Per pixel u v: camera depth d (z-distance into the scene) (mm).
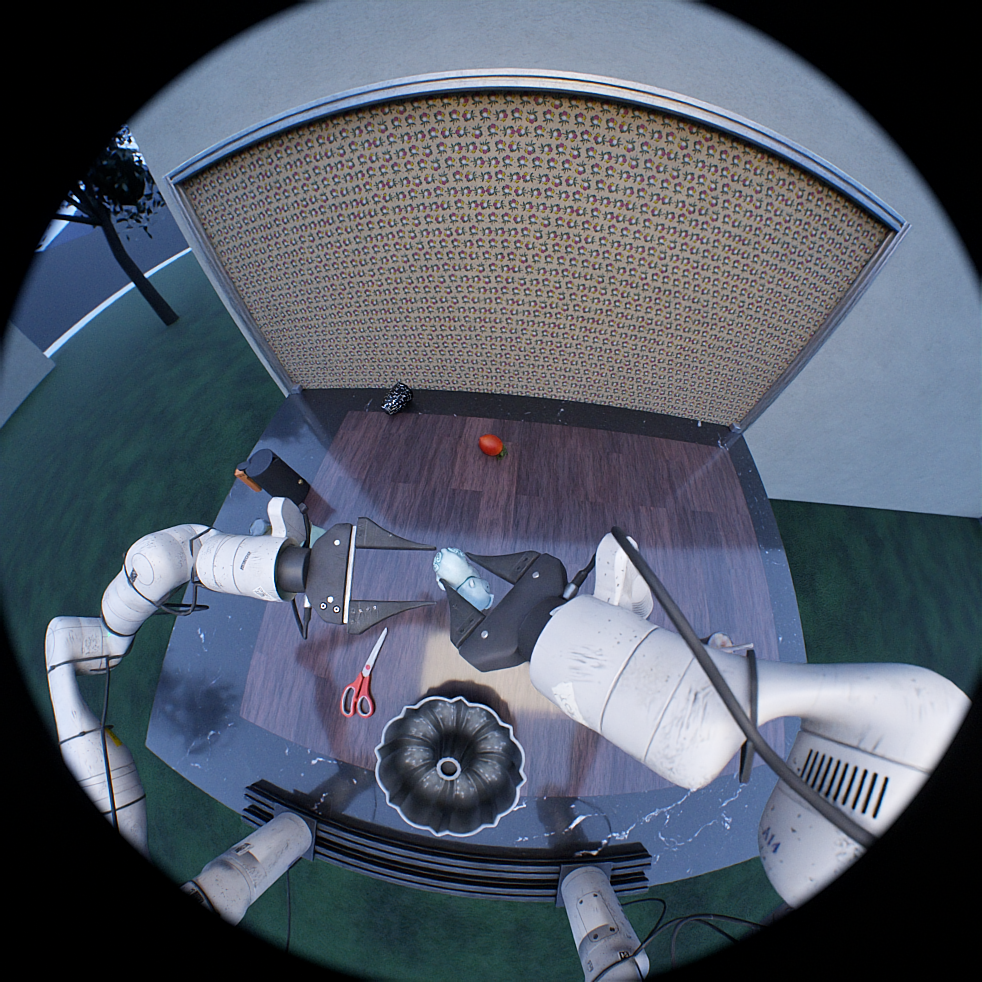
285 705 432
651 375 765
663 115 244
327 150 319
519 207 437
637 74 244
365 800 351
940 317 347
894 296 399
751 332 565
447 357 802
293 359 816
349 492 711
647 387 807
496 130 311
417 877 256
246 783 322
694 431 855
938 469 947
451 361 814
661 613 562
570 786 382
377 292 621
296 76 227
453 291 618
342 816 325
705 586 589
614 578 162
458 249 525
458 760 350
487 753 416
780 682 68
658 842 298
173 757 303
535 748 426
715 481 749
